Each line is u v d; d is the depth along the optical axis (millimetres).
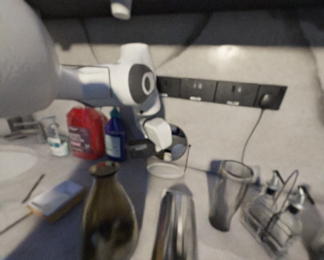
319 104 462
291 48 439
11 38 87
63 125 897
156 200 490
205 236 387
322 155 506
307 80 452
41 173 568
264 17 435
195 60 535
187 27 509
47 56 110
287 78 466
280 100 485
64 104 833
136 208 452
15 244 332
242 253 355
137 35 573
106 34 613
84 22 627
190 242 275
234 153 605
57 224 384
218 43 495
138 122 514
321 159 511
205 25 490
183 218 310
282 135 525
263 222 365
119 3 362
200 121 606
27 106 113
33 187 493
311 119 482
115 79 275
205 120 598
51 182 527
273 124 523
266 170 586
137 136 740
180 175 610
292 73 458
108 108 740
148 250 344
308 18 407
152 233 383
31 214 404
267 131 537
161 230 296
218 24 477
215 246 365
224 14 464
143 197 497
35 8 565
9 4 88
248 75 498
